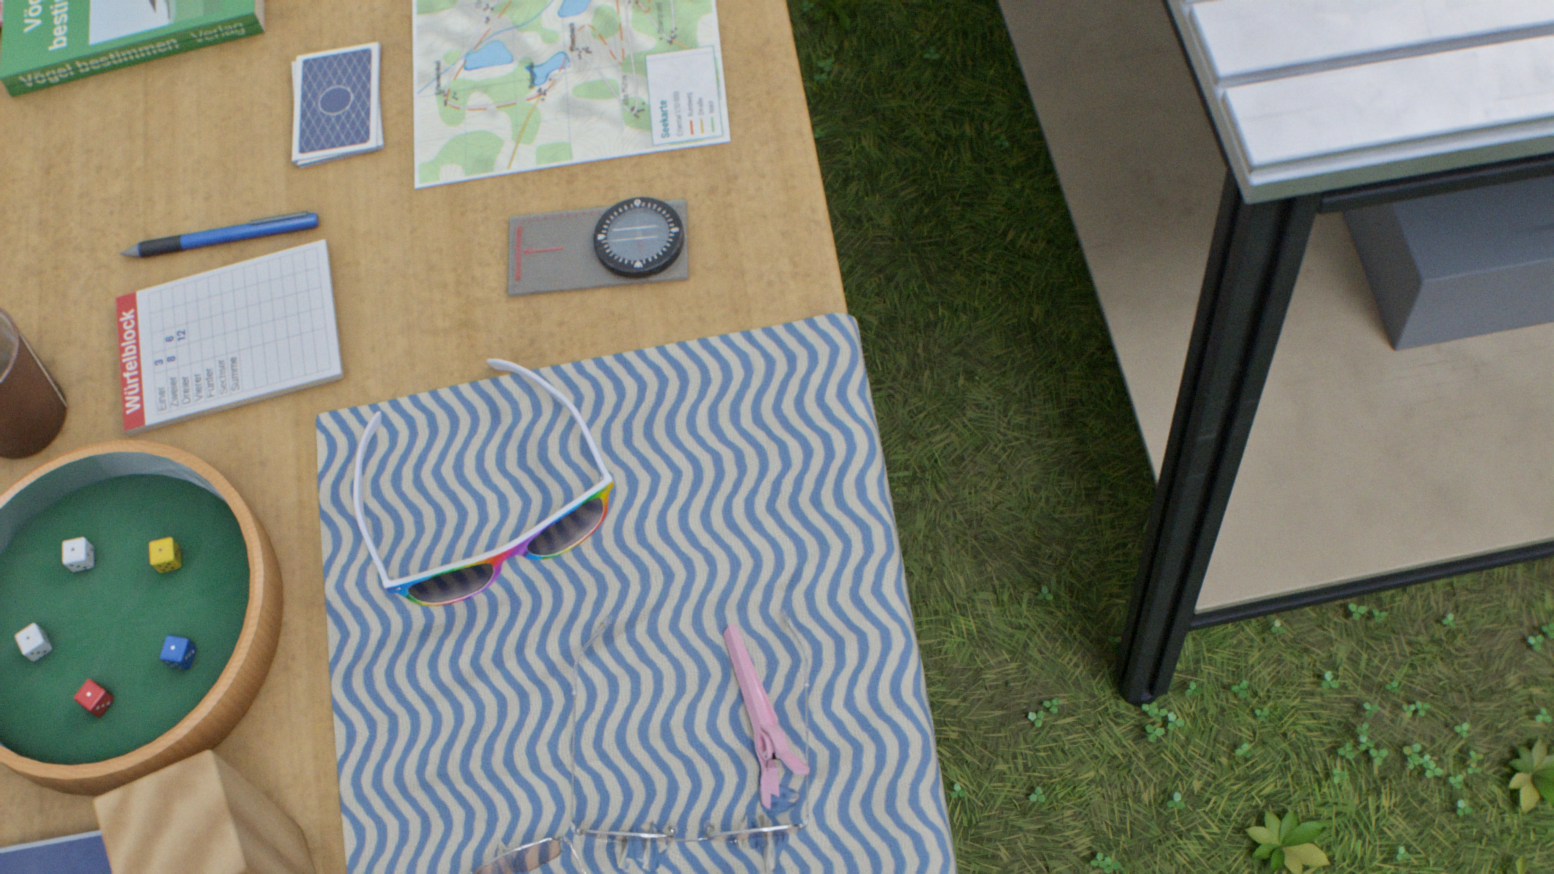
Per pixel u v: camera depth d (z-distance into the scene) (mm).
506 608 1121
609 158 1192
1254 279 1049
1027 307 1899
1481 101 918
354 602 1135
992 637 1817
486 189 1199
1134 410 1610
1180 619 1573
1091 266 1646
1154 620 1564
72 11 1261
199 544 1151
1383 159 929
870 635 1085
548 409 1150
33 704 1139
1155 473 1591
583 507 1089
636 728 1092
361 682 1121
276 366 1177
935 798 1059
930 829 1053
